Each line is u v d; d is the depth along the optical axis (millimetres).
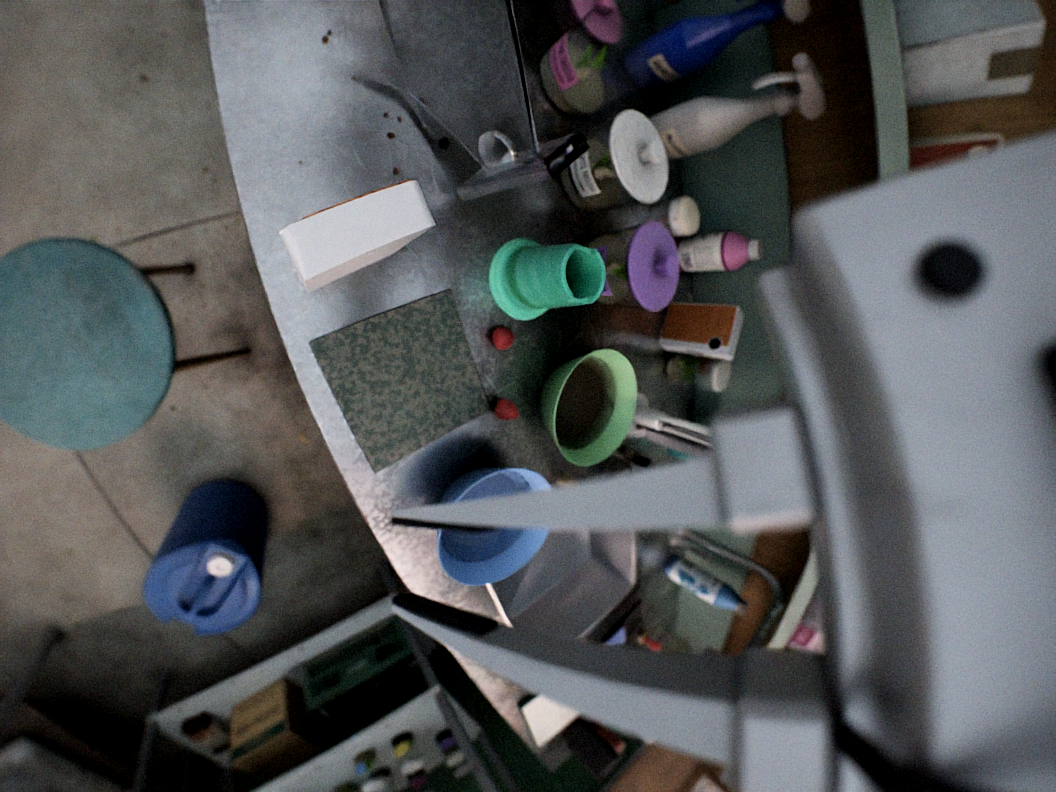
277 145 200
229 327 793
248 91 175
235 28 154
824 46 297
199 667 790
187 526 597
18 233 395
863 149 323
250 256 793
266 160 198
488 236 328
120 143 507
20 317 215
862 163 332
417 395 311
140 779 394
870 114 296
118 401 311
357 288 264
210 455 804
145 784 395
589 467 494
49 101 362
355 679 816
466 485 314
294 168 212
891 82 160
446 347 321
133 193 561
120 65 444
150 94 516
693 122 363
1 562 406
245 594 615
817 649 441
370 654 903
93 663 558
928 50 141
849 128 325
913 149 188
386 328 282
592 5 326
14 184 362
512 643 53
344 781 583
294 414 950
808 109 281
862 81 284
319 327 251
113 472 627
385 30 219
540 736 597
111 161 505
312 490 1017
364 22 207
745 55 345
